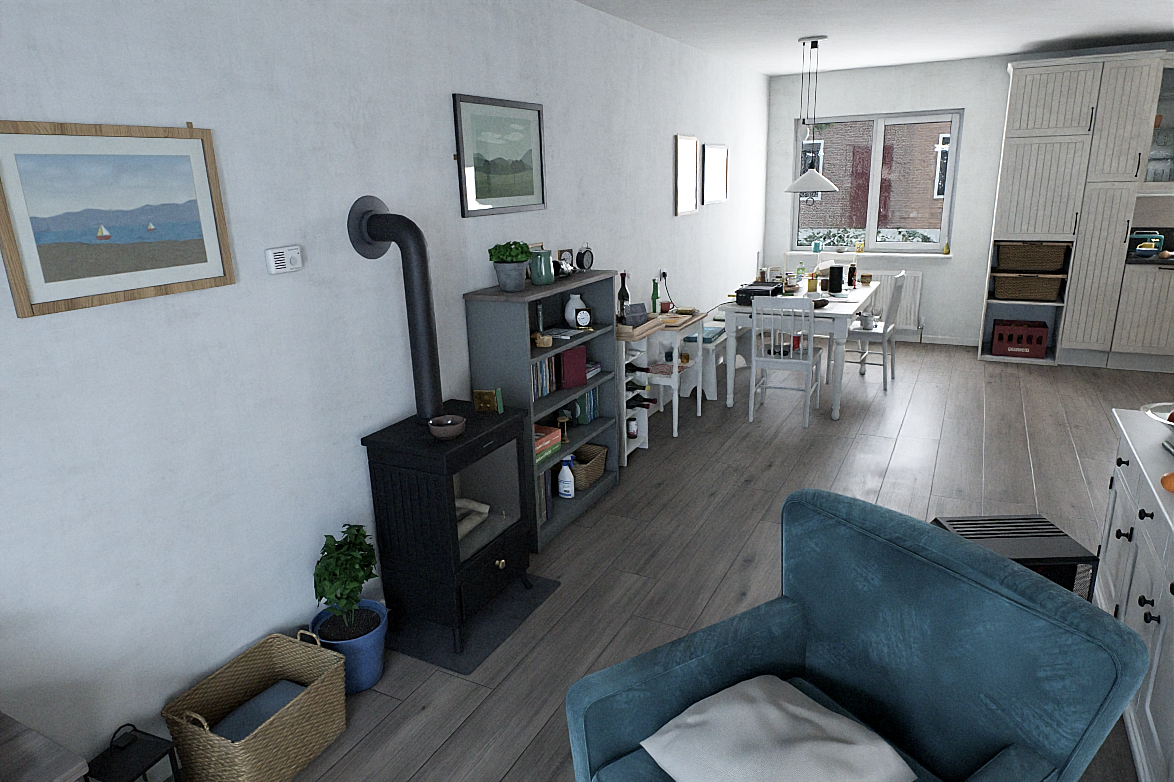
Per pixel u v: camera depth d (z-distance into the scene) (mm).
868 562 1726
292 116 2357
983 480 4048
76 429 1875
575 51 3881
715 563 3283
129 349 1973
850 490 3977
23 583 1803
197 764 2092
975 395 5526
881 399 5505
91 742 1991
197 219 2096
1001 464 4253
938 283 7032
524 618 2912
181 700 2144
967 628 1517
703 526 3629
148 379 2028
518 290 3230
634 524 3673
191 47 2040
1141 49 5908
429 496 2574
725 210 6417
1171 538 1969
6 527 1758
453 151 3082
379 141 2703
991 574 1502
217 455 2242
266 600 2461
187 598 2201
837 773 1362
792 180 7446
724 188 6297
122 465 1989
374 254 2728
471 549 2770
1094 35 5434
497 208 3367
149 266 1988
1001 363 6378
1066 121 5771
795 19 4489
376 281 2762
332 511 2684
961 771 1531
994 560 1526
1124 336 5959
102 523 1957
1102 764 2126
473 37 3121
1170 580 1938
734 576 3173
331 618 2595
